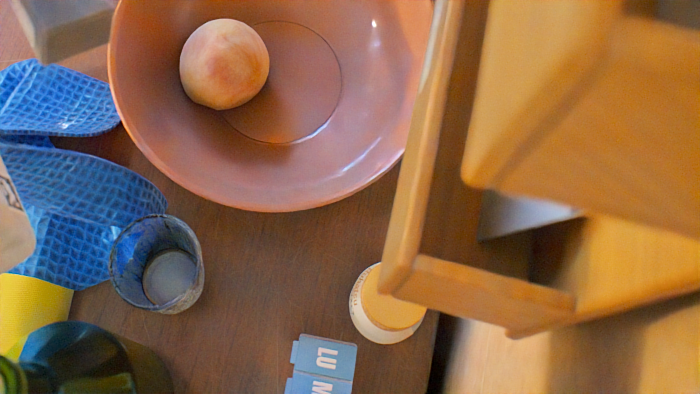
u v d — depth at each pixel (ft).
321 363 1.843
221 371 1.907
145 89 2.022
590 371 1.003
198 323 1.951
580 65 0.370
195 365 1.912
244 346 1.931
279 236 2.040
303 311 1.965
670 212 0.518
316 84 2.173
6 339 1.820
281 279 1.996
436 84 1.012
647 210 0.526
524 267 1.132
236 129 2.118
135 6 2.033
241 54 1.992
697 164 0.438
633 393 0.862
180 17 2.166
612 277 0.812
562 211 0.942
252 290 1.984
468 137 1.210
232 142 2.083
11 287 1.877
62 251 1.915
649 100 0.384
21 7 1.057
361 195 2.085
